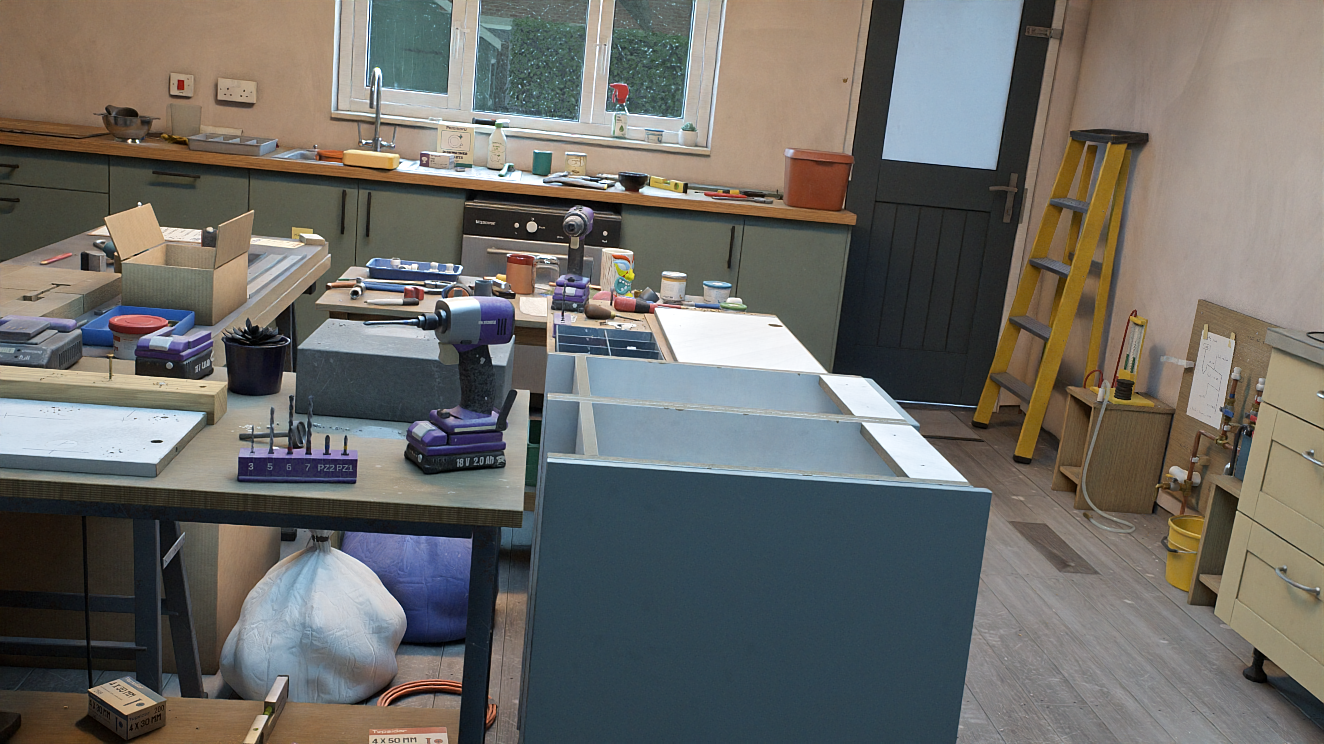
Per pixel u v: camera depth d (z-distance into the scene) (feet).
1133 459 14.504
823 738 5.411
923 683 5.412
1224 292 13.597
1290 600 9.528
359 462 5.308
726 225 15.871
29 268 8.367
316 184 15.268
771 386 7.143
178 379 5.749
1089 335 16.758
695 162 17.532
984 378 18.803
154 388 5.567
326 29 16.641
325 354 5.843
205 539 8.523
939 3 17.426
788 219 15.928
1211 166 14.062
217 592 8.626
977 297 18.484
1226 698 10.096
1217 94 14.060
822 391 7.179
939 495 5.264
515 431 5.992
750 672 5.322
